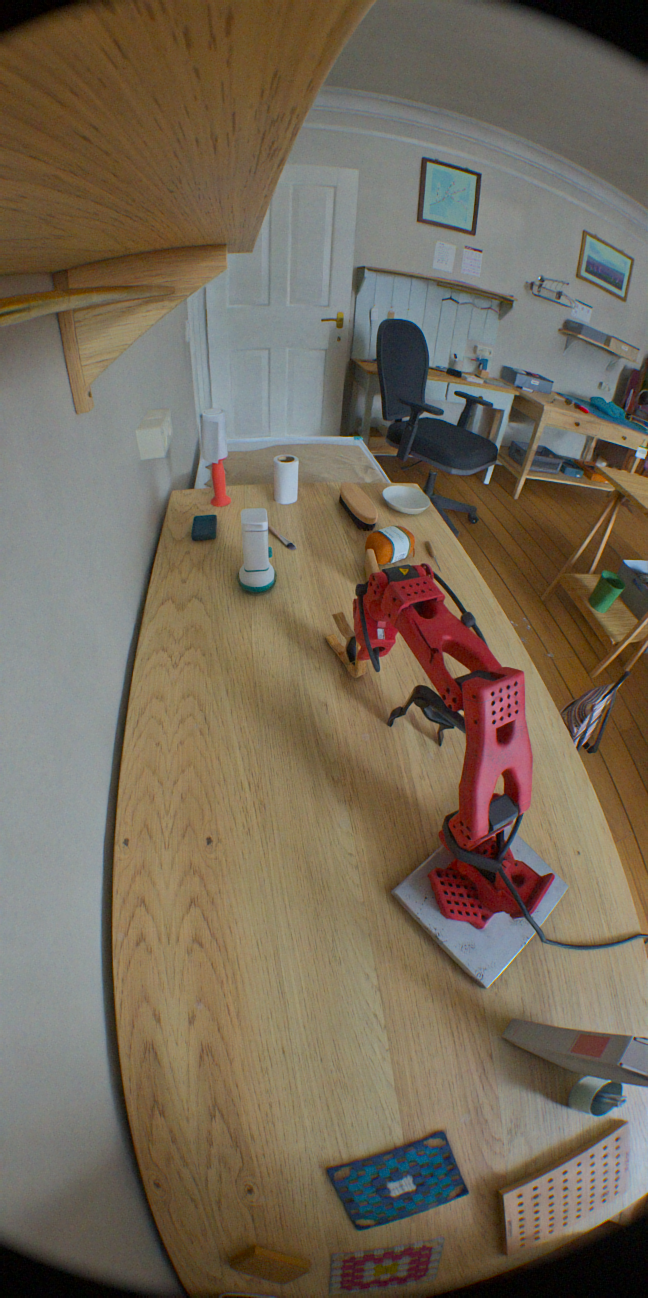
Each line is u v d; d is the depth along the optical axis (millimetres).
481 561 2032
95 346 334
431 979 307
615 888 346
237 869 392
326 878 388
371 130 1021
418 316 2082
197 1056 248
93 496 465
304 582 702
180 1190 115
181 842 408
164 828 417
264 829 424
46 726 323
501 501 2537
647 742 1283
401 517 863
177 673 565
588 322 1983
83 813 370
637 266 1474
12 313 73
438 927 334
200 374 2107
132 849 397
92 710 437
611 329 1989
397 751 493
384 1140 176
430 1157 151
